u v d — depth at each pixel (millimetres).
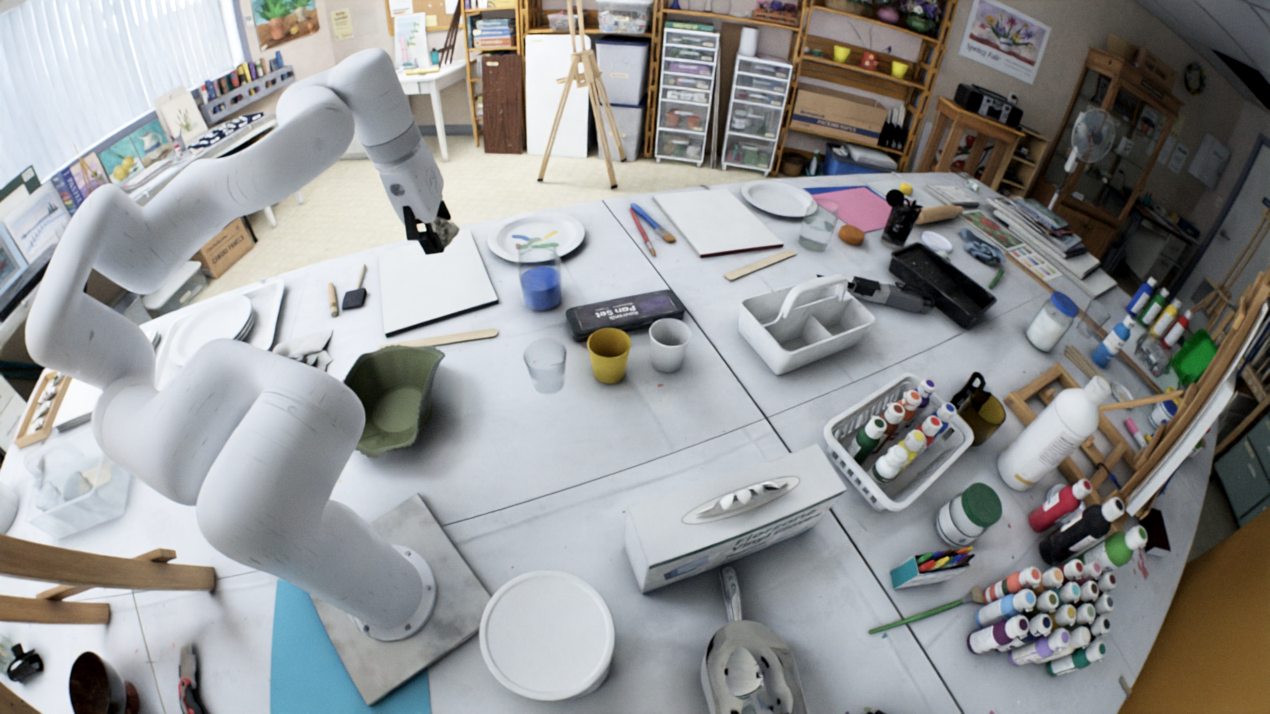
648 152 3177
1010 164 2620
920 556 483
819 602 497
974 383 780
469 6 2480
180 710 278
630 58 2567
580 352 779
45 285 184
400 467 597
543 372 742
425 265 920
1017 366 825
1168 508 543
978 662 419
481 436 646
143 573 285
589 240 1029
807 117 2767
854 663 439
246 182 326
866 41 2510
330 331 775
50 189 970
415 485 579
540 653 299
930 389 626
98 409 220
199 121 1885
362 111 413
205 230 339
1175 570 445
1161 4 1176
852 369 788
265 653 375
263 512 233
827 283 738
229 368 290
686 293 910
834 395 742
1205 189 2092
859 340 821
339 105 357
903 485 614
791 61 2741
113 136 1310
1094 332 949
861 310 813
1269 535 323
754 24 2599
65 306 195
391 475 586
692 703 412
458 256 947
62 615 223
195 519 473
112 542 397
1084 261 1215
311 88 359
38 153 857
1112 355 808
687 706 410
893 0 2074
